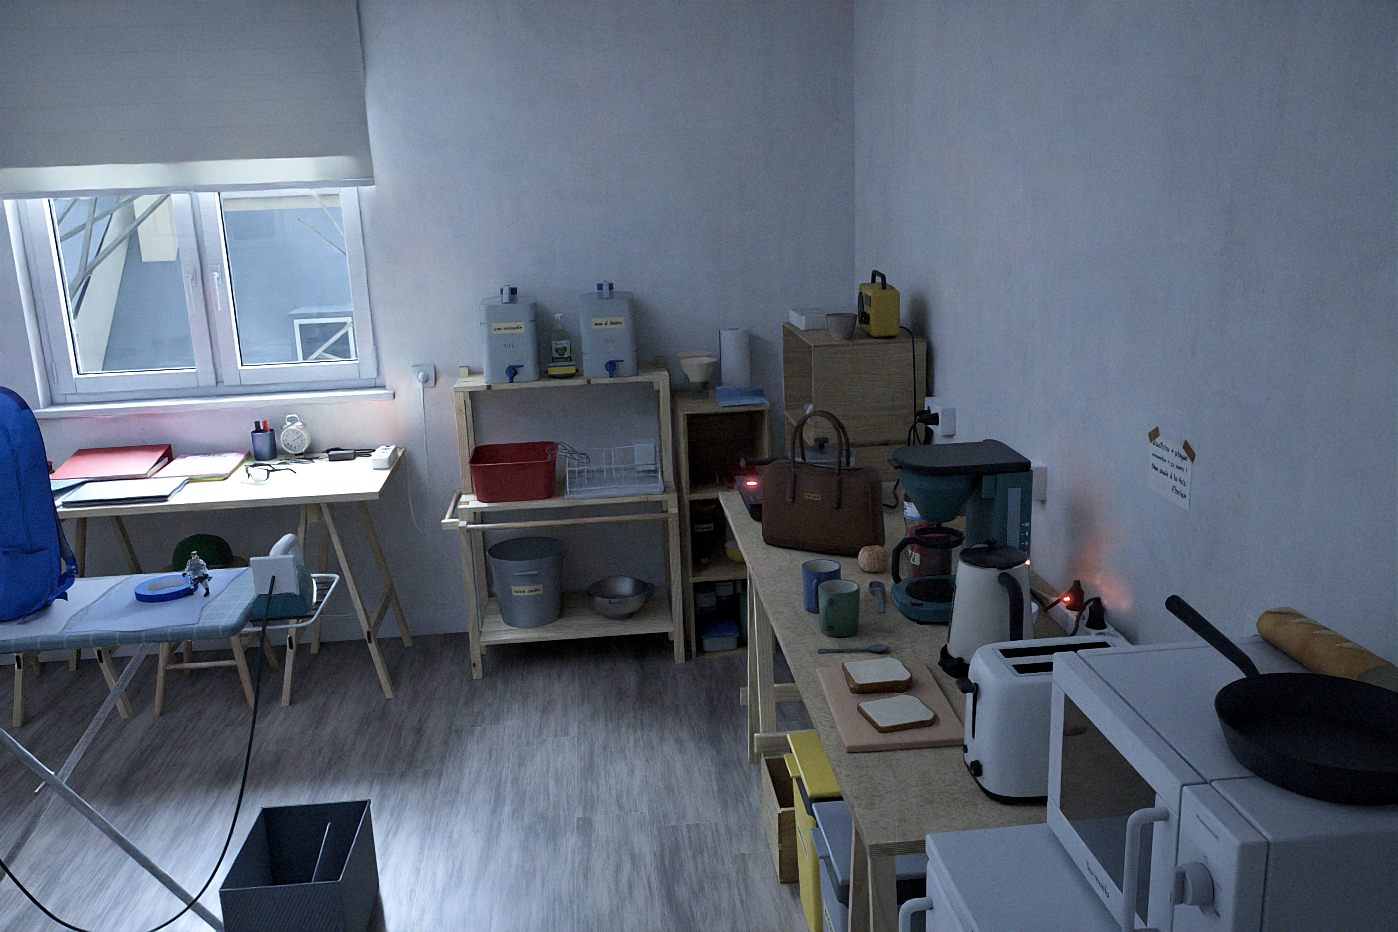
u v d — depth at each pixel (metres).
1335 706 1.290
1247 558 1.811
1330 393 1.583
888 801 1.727
